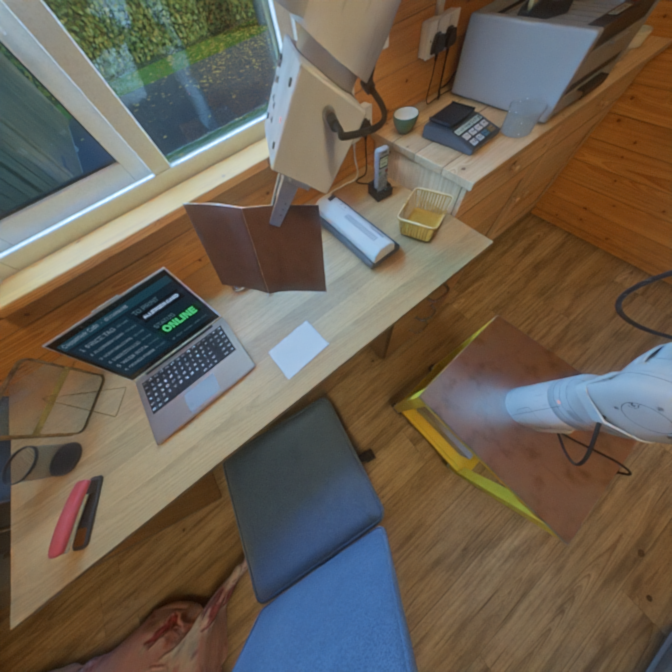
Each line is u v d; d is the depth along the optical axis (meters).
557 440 0.505
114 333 0.583
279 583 0.660
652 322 1.250
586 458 0.359
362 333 0.660
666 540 0.899
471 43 0.787
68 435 0.600
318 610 0.492
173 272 0.810
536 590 0.888
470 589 0.912
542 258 1.507
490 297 1.437
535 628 0.848
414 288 0.701
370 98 0.808
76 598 1.063
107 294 0.728
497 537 0.966
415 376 1.291
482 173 0.711
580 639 0.824
